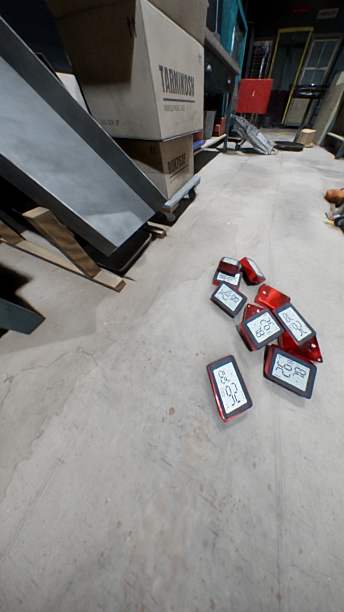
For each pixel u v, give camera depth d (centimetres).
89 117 40.8
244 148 229.6
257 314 40.4
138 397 32.4
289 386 32.2
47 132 40.0
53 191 37.1
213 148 223.2
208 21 177.2
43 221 32.9
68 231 38.8
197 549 20.8
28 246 60.1
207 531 21.8
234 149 221.9
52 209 33.5
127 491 24.0
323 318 45.7
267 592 18.9
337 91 237.3
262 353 38.9
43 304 46.7
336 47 351.0
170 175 64.0
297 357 33.4
